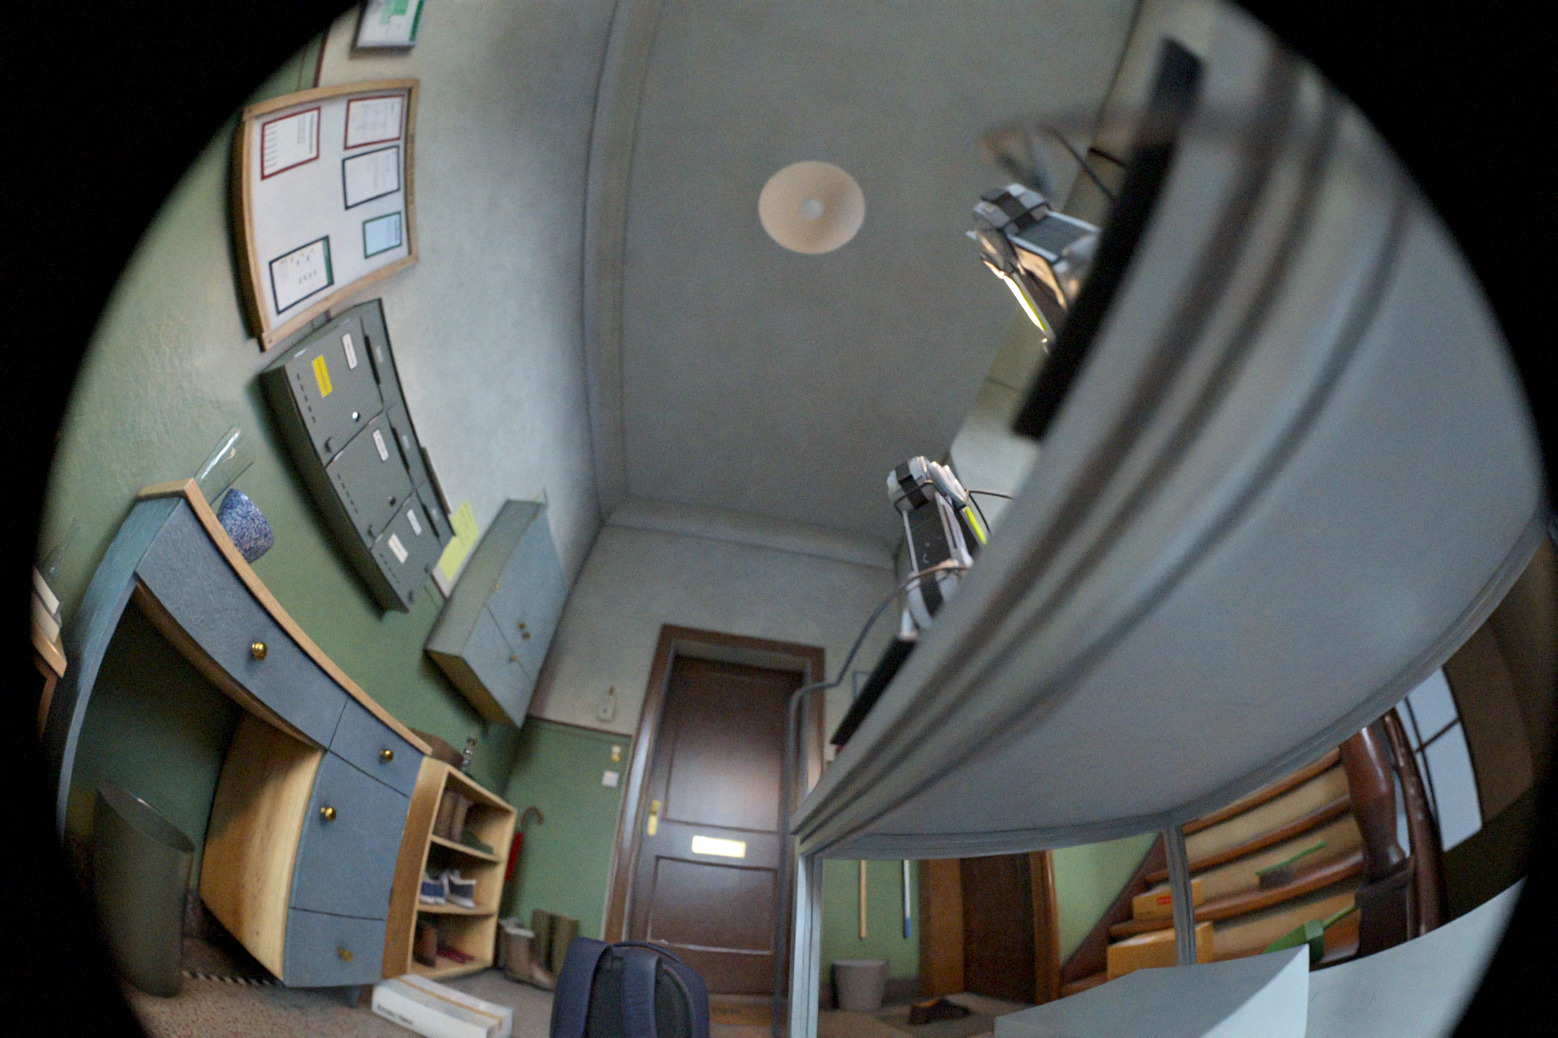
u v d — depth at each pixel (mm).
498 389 1454
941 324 2139
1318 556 128
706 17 590
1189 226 54
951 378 2428
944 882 2209
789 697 3071
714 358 2404
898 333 2221
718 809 2544
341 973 397
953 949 1983
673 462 3067
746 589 3269
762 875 2369
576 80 682
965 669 220
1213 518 88
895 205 1573
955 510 604
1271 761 504
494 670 1604
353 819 580
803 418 2759
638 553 3255
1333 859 520
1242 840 1089
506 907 1673
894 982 1935
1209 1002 173
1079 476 128
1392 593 129
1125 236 85
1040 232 239
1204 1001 180
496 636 1594
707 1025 657
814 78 966
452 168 552
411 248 615
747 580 3319
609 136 1145
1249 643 199
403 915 811
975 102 970
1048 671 158
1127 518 121
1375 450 68
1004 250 295
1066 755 355
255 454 413
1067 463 133
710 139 1267
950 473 618
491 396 1421
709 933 2111
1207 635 195
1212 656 214
